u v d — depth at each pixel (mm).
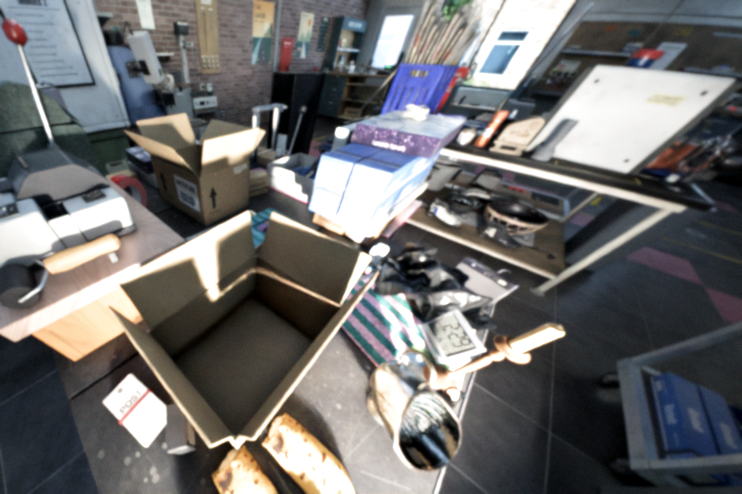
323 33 5066
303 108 991
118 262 353
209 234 311
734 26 2734
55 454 900
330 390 366
